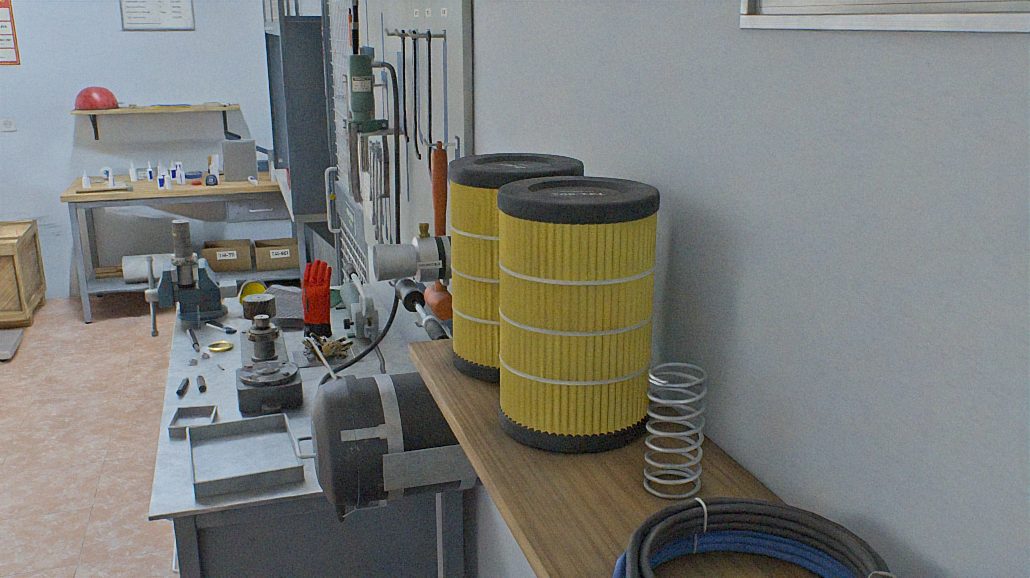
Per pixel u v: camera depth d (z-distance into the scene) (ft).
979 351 1.924
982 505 1.953
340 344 8.273
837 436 2.417
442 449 4.706
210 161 19.939
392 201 8.398
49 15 18.610
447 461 4.733
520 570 5.533
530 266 2.850
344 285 9.681
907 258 2.108
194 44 19.547
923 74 2.011
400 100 7.587
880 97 2.148
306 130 13.775
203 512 5.747
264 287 9.788
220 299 9.428
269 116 20.391
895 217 2.134
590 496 2.703
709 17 2.862
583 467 2.879
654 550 2.205
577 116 4.006
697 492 2.725
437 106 6.294
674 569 2.343
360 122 7.379
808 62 2.400
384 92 8.311
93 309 19.302
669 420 2.617
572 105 4.052
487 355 3.536
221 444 6.582
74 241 17.880
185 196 18.273
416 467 4.690
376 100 8.785
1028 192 1.772
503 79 5.012
